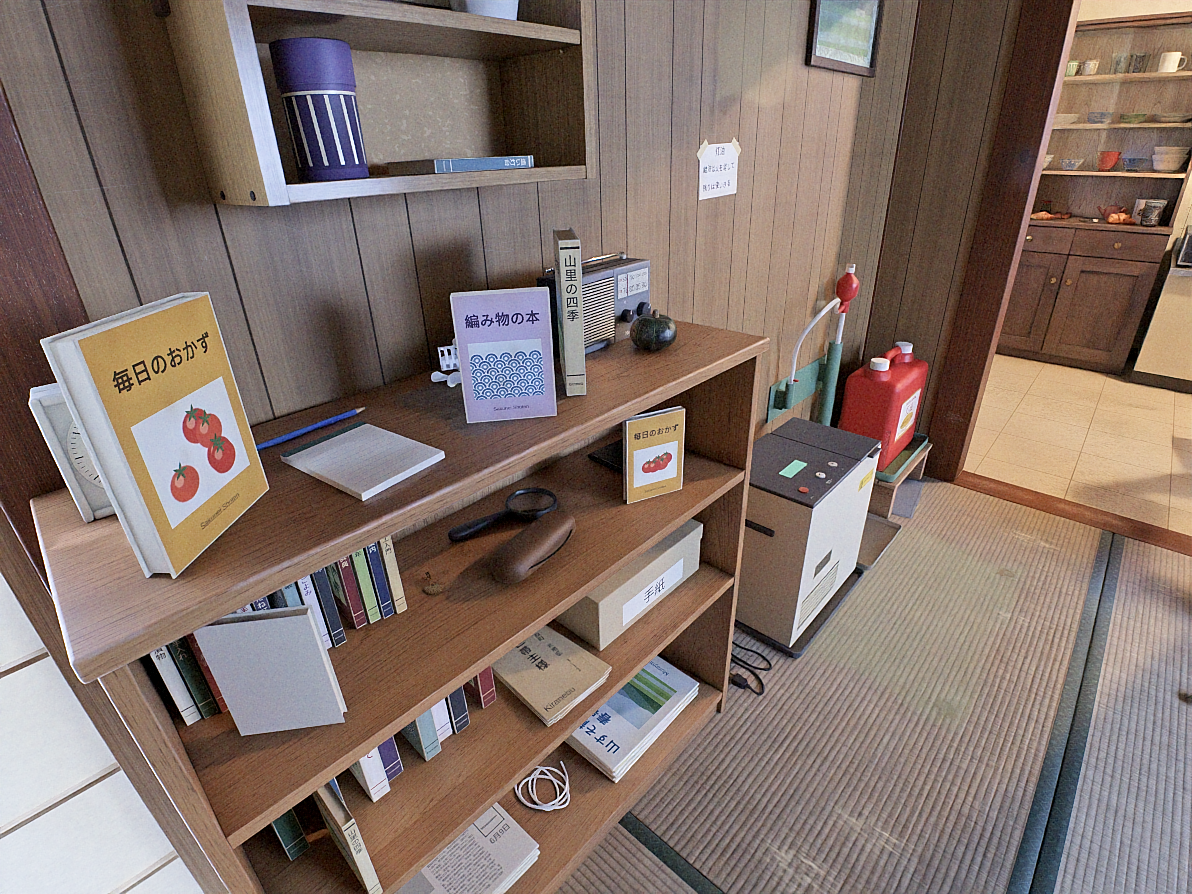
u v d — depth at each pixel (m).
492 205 0.862
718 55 1.136
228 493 0.497
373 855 0.697
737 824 1.096
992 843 1.036
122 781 0.746
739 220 1.357
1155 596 1.585
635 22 0.958
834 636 1.518
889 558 1.796
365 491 0.531
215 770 0.548
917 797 1.123
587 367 0.841
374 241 0.749
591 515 0.928
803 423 1.656
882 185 1.937
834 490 1.356
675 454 0.953
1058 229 3.055
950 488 2.146
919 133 1.882
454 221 0.824
